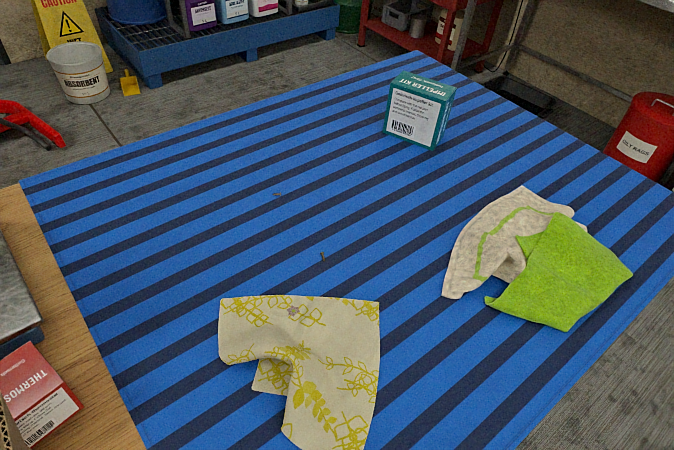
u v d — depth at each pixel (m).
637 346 1.688
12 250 0.680
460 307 0.663
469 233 0.746
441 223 0.783
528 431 0.544
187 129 0.923
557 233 0.741
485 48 3.007
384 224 0.772
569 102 2.919
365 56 3.191
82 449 0.497
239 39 2.857
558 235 0.739
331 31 3.297
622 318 0.669
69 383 0.547
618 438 1.444
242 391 0.555
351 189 0.828
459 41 2.584
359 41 3.270
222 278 0.670
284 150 0.896
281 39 3.055
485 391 0.576
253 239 0.728
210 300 0.642
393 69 1.164
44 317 0.606
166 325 0.610
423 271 0.706
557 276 0.686
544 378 0.594
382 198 0.817
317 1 3.169
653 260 0.756
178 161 0.850
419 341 0.620
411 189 0.840
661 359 1.656
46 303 0.621
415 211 0.799
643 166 2.202
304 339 0.606
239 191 0.804
